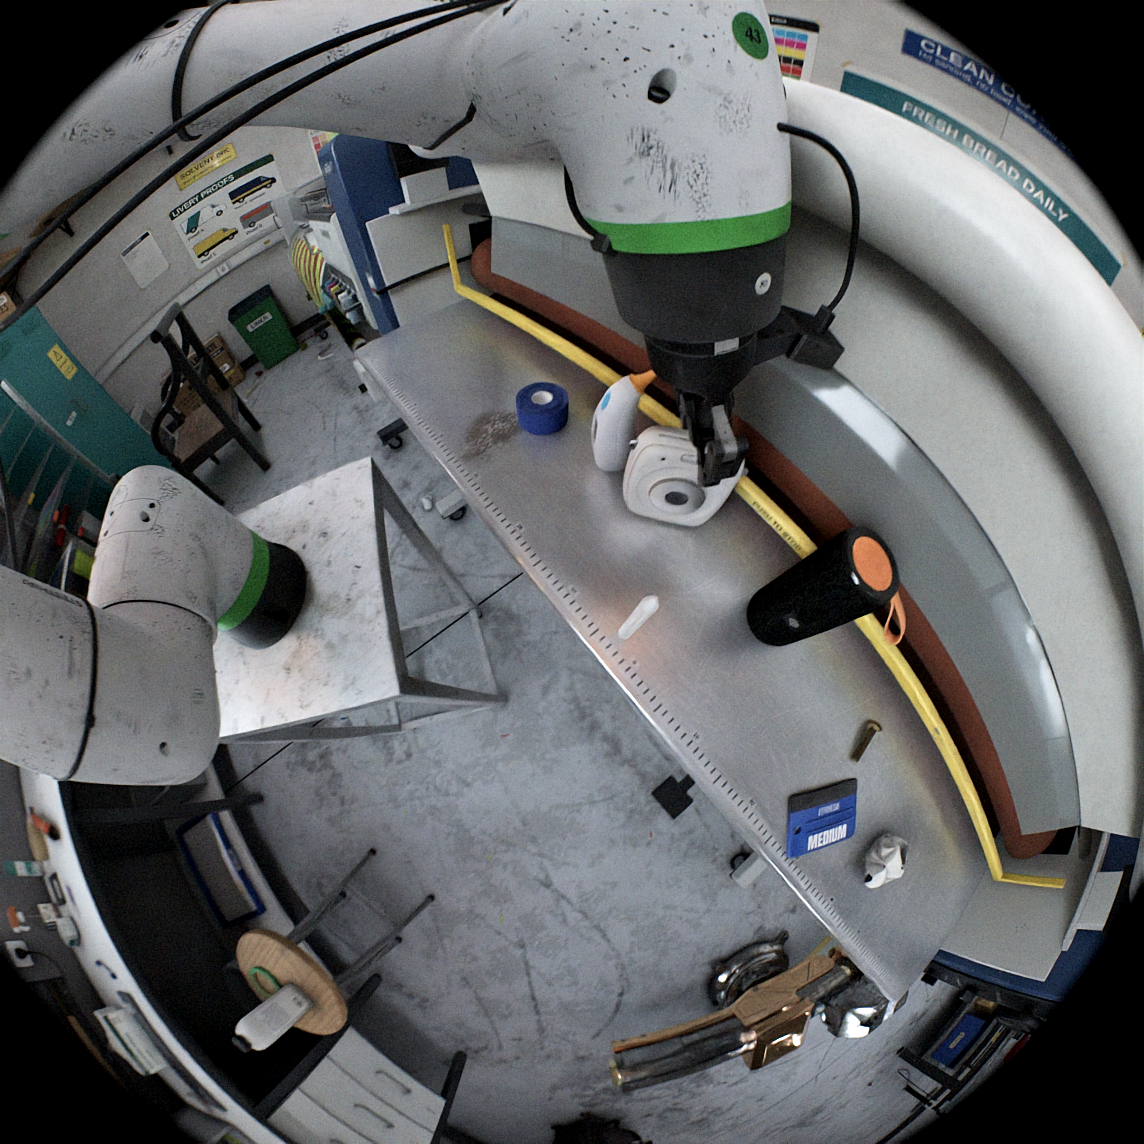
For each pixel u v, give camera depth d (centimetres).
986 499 14.7
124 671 10.9
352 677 35.1
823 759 28.1
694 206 7.9
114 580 13.7
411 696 37.9
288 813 96.4
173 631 17.0
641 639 34.3
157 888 46.1
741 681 32.2
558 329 56.8
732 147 5.3
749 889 84.1
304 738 54.9
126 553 15.0
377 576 39.9
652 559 37.8
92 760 7.0
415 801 101.9
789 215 8.0
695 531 39.1
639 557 37.9
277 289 186.3
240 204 104.8
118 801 55.5
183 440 125.5
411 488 152.4
